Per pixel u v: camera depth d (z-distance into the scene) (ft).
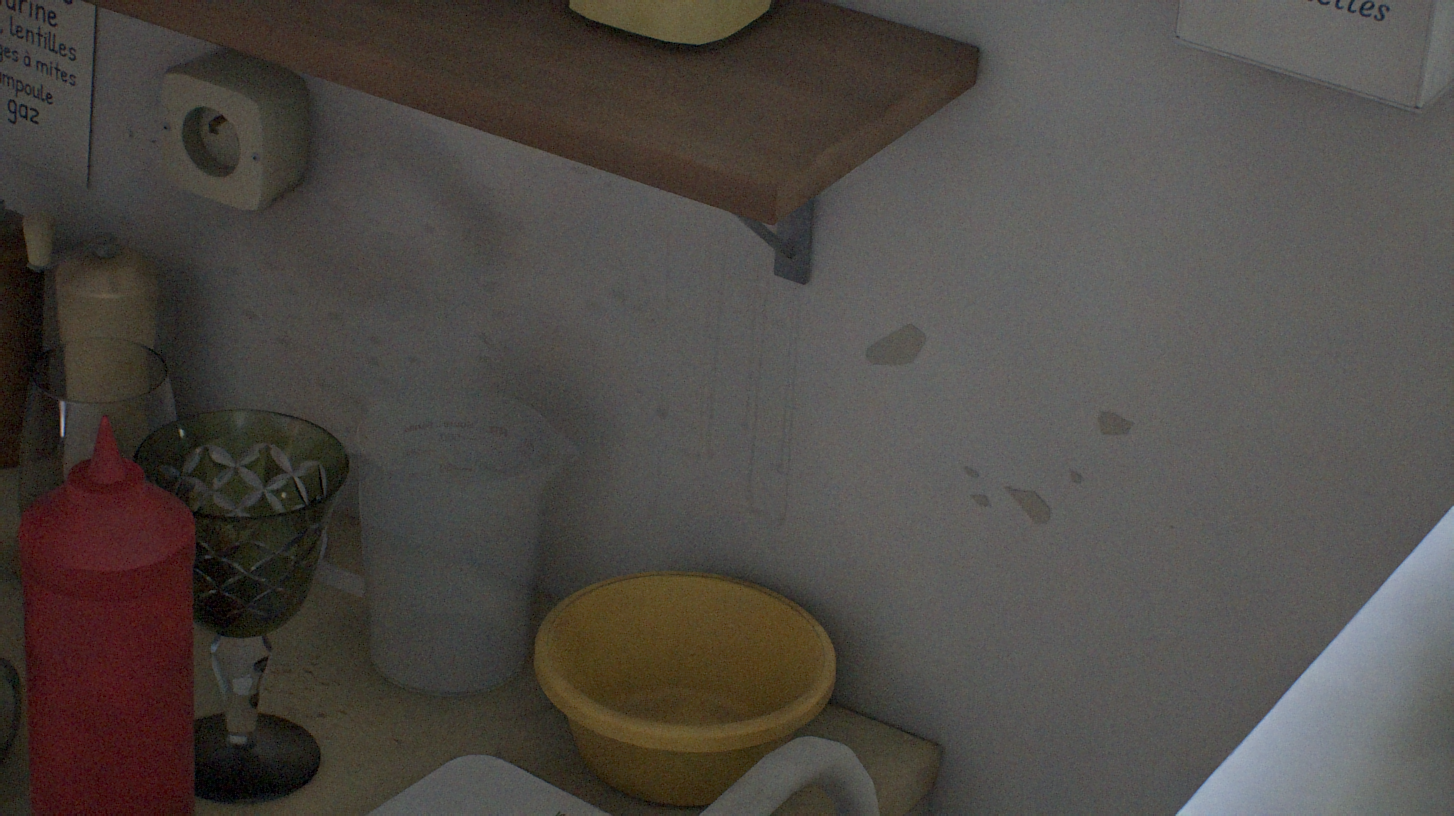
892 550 6.274
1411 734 3.855
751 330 6.247
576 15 5.789
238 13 5.722
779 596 6.352
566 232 6.371
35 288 6.823
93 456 5.582
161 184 6.823
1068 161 5.796
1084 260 5.852
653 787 6.118
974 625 6.246
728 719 6.374
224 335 6.889
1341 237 5.597
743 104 5.546
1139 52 5.654
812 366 6.210
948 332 6.040
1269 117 5.581
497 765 6.127
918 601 6.288
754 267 6.193
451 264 6.534
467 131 6.398
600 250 6.348
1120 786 6.219
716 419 6.361
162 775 5.762
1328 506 5.794
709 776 6.097
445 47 5.656
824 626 6.415
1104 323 5.878
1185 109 5.651
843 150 5.473
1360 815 3.724
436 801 6.029
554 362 6.499
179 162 6.592
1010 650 6.227
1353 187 5.553
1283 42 5.256
